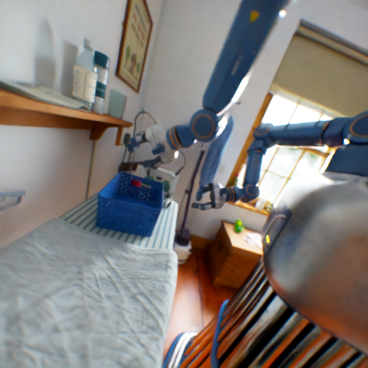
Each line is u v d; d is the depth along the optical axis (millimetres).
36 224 658
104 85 634
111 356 249
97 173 1038
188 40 1273
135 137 419
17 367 211
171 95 1405
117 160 1307
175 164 1612
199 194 612
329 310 283
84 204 588
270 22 226
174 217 720
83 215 531
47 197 670
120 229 514
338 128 501
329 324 292
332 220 272
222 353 486
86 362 235
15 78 421
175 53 1303
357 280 258
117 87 943
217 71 278
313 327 346
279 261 339
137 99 1313
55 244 396
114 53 809
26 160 525
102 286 341
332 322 287
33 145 532
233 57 260
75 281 333
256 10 225
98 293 326
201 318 1193
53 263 352
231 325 509
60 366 224
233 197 617
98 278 354
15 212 546
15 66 413
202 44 1281
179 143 380
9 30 378
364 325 265
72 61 578
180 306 1223
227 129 1121
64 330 259
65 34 519
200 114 320
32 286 299
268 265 372
